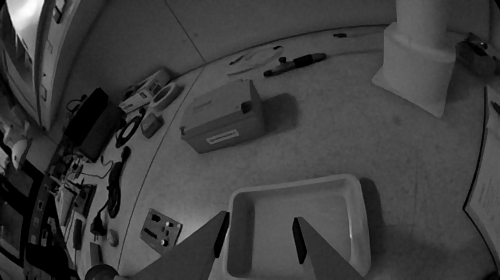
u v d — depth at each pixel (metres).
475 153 0.081
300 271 0.127
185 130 0.237
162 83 0.557
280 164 0.210
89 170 0.544
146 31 0.440
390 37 0.157
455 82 0.137
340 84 0.247
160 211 0.242
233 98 0.233
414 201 0.114
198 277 0.050
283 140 0.230
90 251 0.213
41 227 0.828
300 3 0.336
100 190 0.384
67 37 0.265
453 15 0.136
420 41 0.115
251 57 0.429
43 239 0.692
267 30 0.420
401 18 0.122
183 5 0.371
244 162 0.234
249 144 0.250
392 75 0.182
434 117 0.142
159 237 0.210
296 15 0.367
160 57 0.532
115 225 0.268
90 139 0.531
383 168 0.151
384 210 0.127
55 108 0.793
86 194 0.380
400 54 0.145
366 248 0.102
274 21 0.394
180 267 0.053
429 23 0.087
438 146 0.123
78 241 0.282
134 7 0.358
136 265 0.194
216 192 0.223
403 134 0.157
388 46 0.163
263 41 0.451
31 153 0.960
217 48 0.490
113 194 0.323
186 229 0.205
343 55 0.288
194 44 0.483
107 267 0.163
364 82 0.228
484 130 0.075
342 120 0.208
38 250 0.401
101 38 0.441
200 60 0.534
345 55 0.286
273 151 0.226
